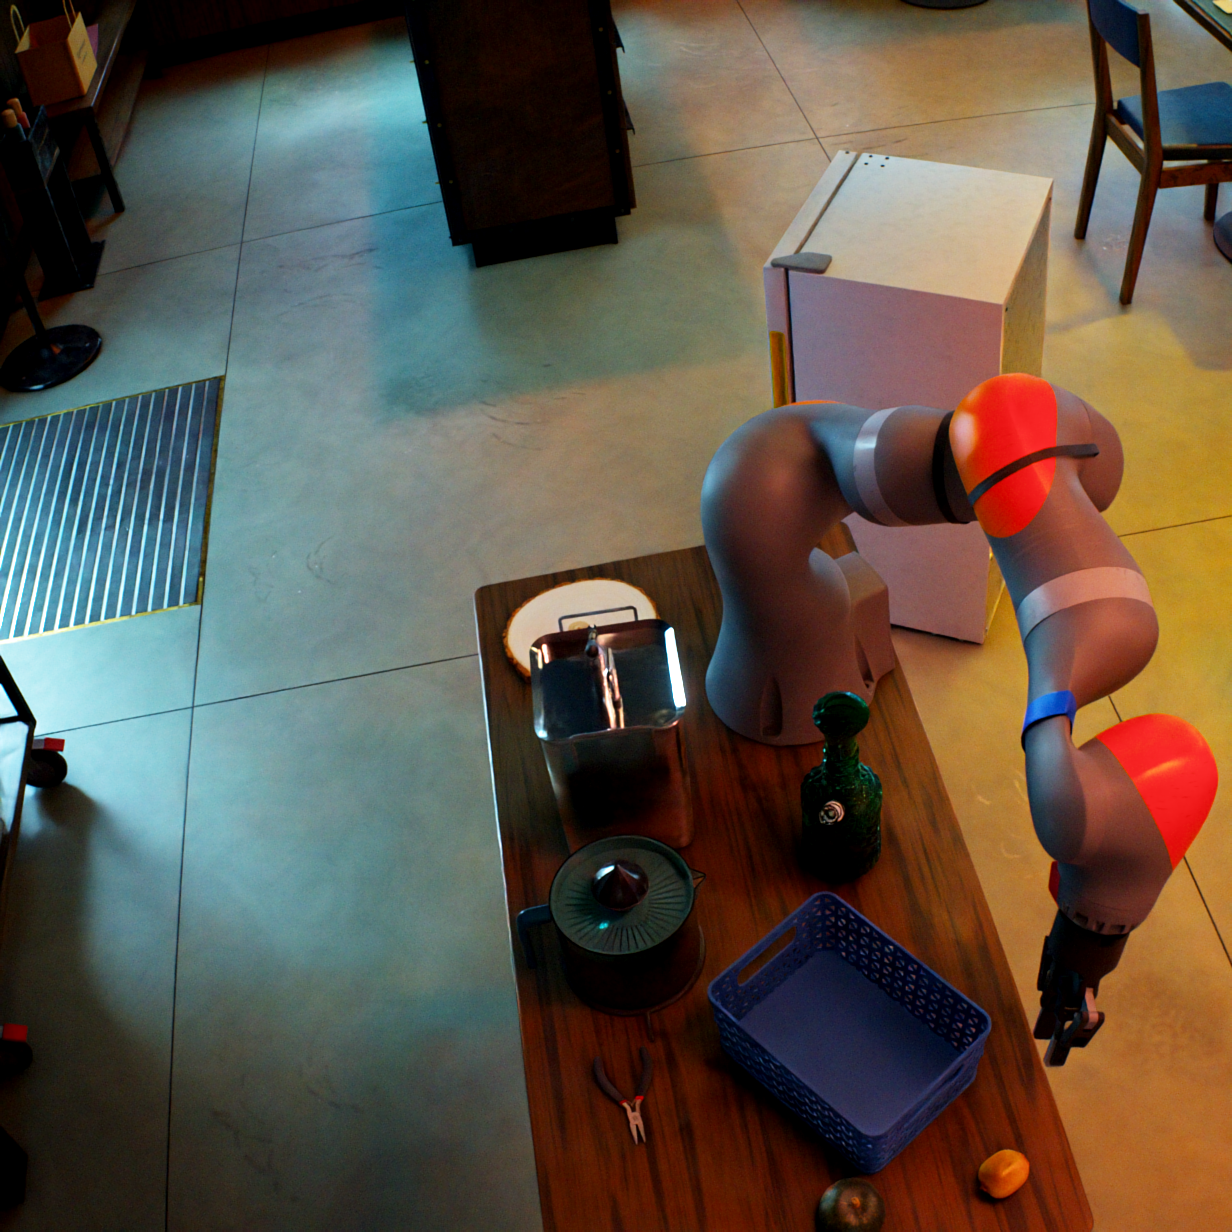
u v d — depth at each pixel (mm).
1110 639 1363
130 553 3749
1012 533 1442
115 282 4769
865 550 3103
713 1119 1684
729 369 3962
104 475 4005
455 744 3157
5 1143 2485
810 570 1913
